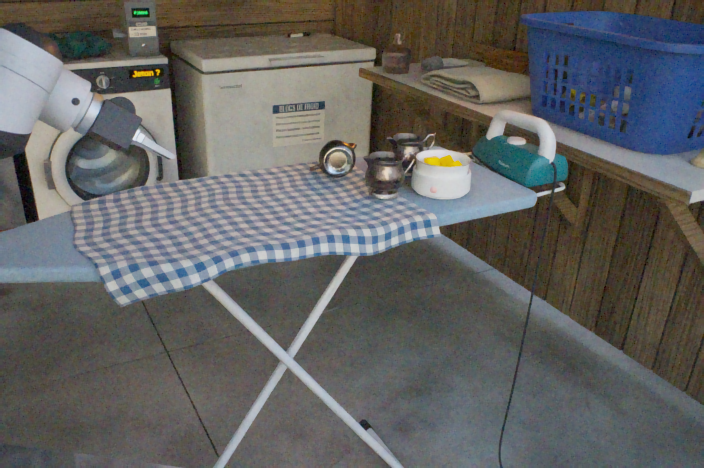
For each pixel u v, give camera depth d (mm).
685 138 1572
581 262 2369
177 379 2181
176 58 3128
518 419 2041
